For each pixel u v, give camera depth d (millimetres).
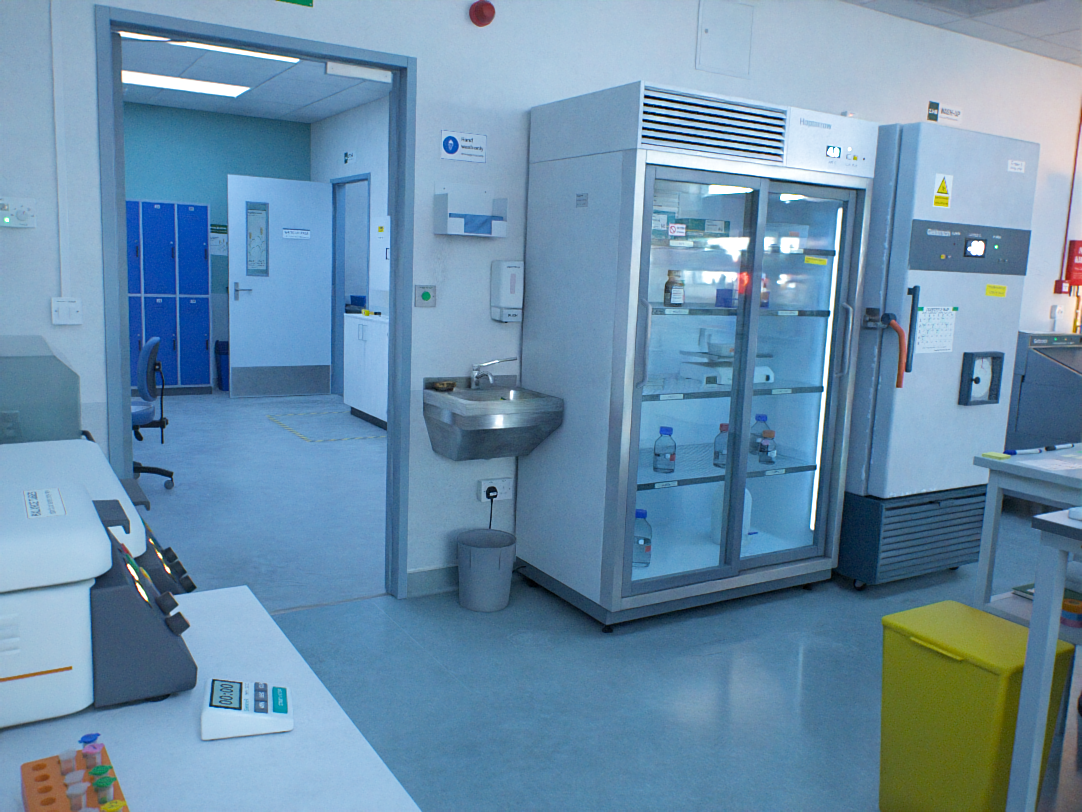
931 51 4859
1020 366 5317
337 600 3631
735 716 2820
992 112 5205
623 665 3149
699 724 2760
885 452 3761
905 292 3653
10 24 2724
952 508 4059
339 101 7944
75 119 2848
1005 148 3846
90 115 2868
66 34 2802
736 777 2478
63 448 1656
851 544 3932
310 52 3187
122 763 813
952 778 2149
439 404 3477
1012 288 4022
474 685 2954
